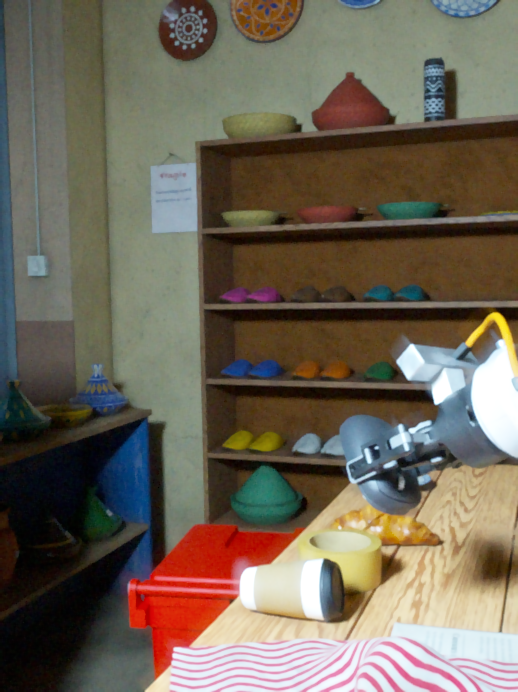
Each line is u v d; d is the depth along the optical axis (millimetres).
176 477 3427
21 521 2770
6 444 2426
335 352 3139
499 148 2876
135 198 3393
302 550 972
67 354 3214
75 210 3212
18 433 2439
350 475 799
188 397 3379
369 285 3073
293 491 3103
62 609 3018
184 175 3304
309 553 960
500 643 810
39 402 3277
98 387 2946
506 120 2577
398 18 2970
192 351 3357
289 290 3183
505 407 666
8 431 2427
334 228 2807
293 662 776
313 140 2867
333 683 716
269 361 3059
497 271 2910
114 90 3388
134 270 3420
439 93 2671
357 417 855
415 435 733
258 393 3261
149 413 3057
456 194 2939
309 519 3094
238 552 1876
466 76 2904
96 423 2770
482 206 2911
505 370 671
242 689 726
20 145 3215
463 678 655
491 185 2895
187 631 1684
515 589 954
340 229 2864
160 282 3383
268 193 3182
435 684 642
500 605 908
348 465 801
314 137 2808
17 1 3170
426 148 2962
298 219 3149
